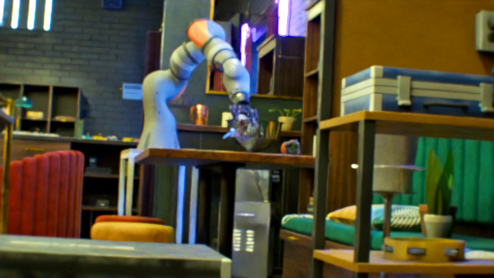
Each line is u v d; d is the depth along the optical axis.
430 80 1.895
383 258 1.941
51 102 8.959
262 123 5.303
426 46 2.249
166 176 6.067
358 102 1.971
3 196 2.541
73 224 4.400
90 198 6.364
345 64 2.201
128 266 1.664
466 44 2.273
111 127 9.389
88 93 9.360
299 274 4.472
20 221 4.136
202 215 3.925
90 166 6.080
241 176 5.154
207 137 5.829
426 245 1.898
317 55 5.756
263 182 5.271
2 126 9.142
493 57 2.287
